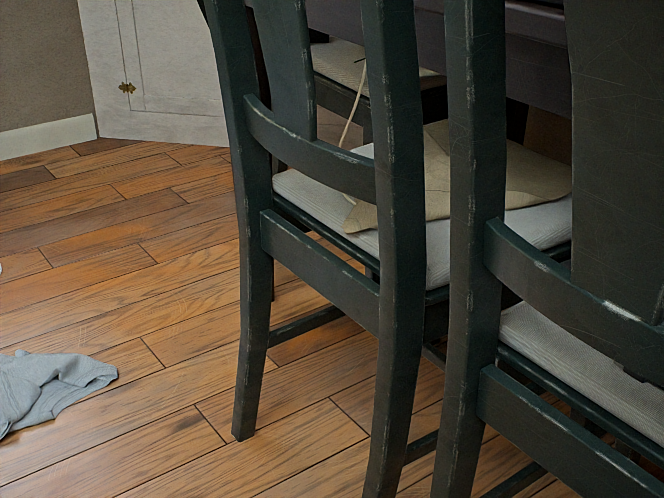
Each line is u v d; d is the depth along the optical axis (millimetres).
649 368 594
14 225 2038
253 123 1033
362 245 1005
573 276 629
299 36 832
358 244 1016
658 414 697
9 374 1457
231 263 1858
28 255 1900
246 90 1057
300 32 829
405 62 746
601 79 524
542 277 661
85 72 2474
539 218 1026
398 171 800
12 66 2339
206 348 1565
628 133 527
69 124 2499
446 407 859
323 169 905
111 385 1466
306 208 1098
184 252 1906
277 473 1268
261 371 1291
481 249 742
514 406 795
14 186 2251
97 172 2334
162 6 2325
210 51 2361
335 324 1634
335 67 1642
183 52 2382
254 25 1393
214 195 2187
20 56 2340
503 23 637
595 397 742
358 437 1339
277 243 1134
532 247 684
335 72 1634
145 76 2450
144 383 1471
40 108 2438
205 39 2346
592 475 730
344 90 1610
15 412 1373
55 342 1587
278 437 1341
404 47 738
